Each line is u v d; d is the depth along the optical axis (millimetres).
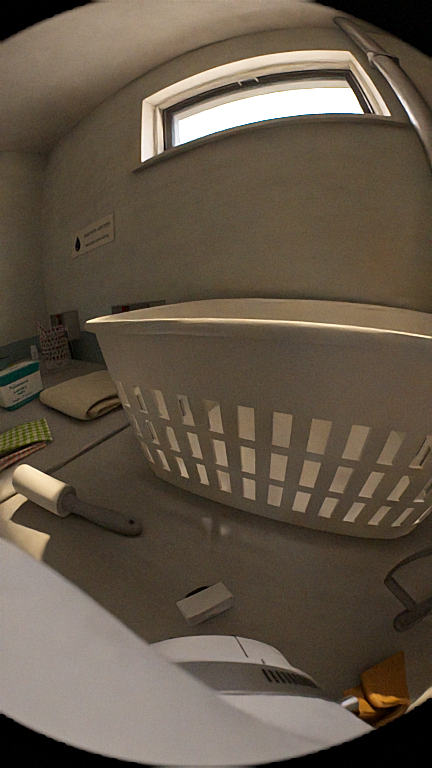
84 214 1050
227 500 322
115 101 670
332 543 236
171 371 264
